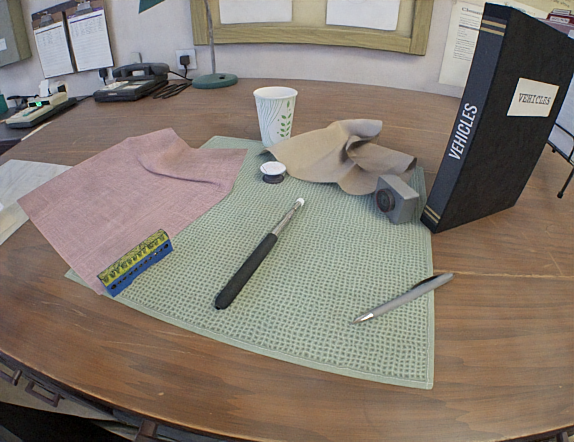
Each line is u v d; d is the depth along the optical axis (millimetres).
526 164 371
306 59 1021
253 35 946
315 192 454
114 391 213
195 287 310
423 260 346
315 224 396
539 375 218
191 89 944
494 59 229
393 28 877
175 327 273
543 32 217
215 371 240
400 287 315
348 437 196
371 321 281
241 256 349
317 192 454
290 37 939
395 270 334
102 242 356
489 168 334
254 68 1065
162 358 245
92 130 683
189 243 363
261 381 235
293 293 309
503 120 284
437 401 214
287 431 200
